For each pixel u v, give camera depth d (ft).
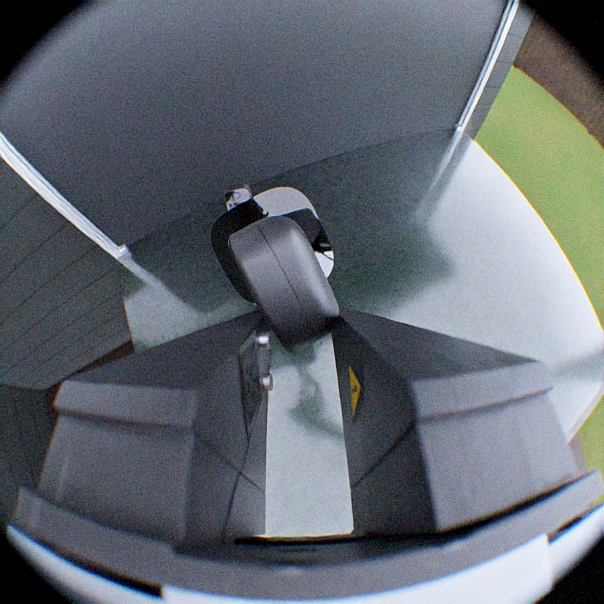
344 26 1.049
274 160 1.926
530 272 1.777
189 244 1.913
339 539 0.166
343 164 2.109
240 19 0.847
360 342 0.206
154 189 1.622
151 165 1.442
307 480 1.420
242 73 1.165
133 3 0.528
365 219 1.930
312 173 2.082
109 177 1.330
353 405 0.233
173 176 1.615
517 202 1.997
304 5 0.865
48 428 3.962
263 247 0.265
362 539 0.165
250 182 2.030
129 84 0.906
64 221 1.939
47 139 0.856
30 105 0.635
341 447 1.476
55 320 2.970
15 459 2.679
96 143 1.084
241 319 0.305
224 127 1.465
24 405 3.560
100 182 1.318
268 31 0.967
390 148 2.174
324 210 1.962
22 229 1.646
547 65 8.816
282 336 0.290
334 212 1.954
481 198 1.999
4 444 2.592
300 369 1.624
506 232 1.891
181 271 1.847
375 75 1.471
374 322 0.254
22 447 2.999
